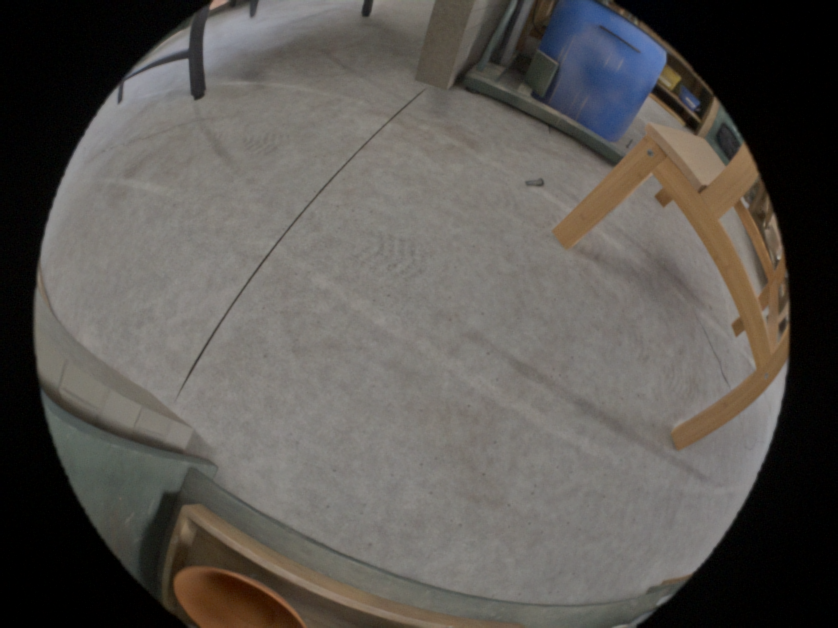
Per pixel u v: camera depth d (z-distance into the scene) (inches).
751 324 12.57
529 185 28.27
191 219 21.35
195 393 16.90
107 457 5.99
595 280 25.14
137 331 17.39
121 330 17.10
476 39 31.39
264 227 22.00
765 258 18.56
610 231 28.15
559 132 34.13
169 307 18.52
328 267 21.54
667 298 26.45
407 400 19.03
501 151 29.71
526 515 17.23
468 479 17.73
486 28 31.96
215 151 24.49
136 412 10.33
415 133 28.64
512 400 20.01
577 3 19.09
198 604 7.52
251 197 22.89
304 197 23.55
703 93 50.50
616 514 17.73
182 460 11.42
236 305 19.47
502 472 18.15
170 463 10.22
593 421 20.28
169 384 16.70
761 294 21.08
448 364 20.28
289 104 28.41
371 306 20.95
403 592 11.42
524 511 17.32
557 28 25.62
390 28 42.62
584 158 32.75
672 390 22.45
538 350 21.67
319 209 23.30
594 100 30.04
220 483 15.22
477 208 25.78
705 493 18.88
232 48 35.64
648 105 56.31
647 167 16.74
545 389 20.65
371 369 19.40
